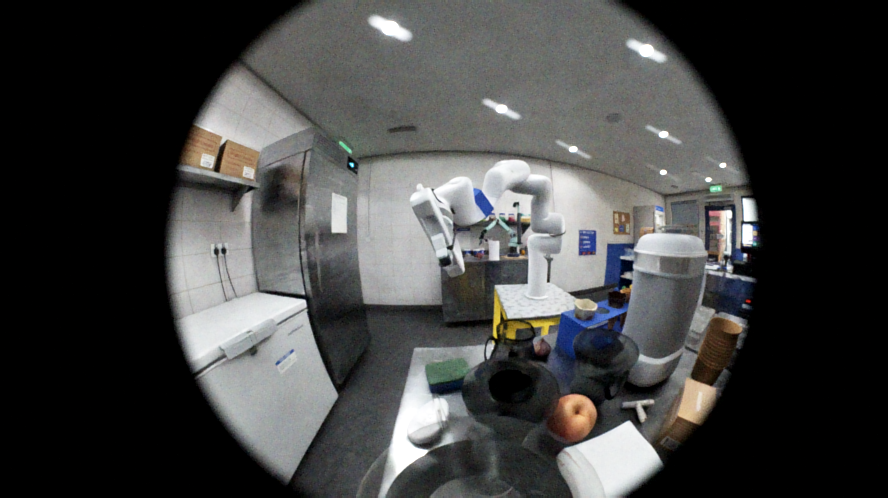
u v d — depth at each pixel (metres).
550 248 0.730
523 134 1.933
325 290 0.933
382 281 2.569
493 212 2.635
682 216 2.528
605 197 2.816
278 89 0.564
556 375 0.294
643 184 2.800
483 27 0.532
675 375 0.139
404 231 2.540
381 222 2.496
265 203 0.705
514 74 0.952
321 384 0.686
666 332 0.155
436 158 2.488
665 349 0.151
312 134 0.708
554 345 0.408
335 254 1.084
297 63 0.448
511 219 2.424
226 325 0.271
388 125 1.647
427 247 2.590
